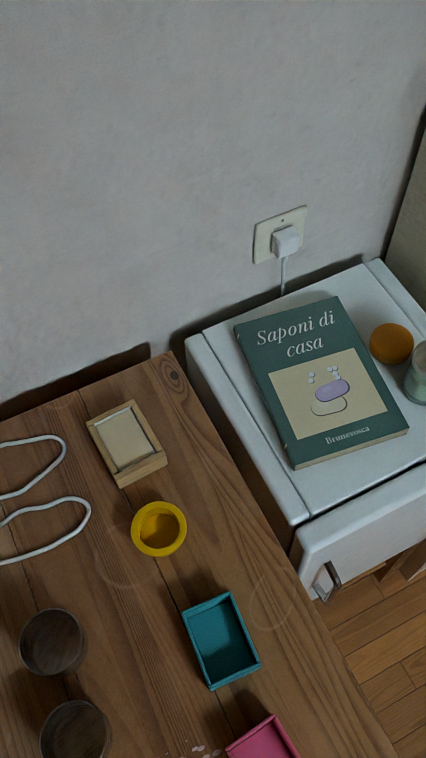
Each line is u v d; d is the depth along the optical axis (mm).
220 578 800
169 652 757
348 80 784
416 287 1076
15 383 946
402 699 1518
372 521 849
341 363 939
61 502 853
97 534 830
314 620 774
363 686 1533
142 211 795
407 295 1028
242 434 907
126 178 743
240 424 914
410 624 1603
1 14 543
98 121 667
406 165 973
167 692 736
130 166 732
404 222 1033
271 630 769
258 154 811
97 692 737
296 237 932
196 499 853
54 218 739
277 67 719
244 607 782
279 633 767
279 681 741
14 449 893
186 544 823
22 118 625
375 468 878
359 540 911
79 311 887
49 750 692
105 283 866
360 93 810
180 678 743
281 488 865
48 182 697
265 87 733
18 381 945
